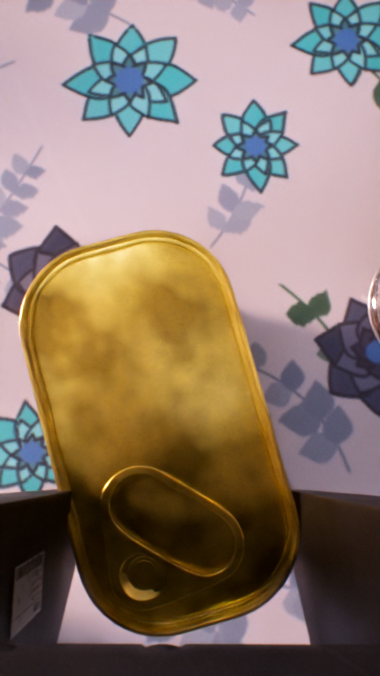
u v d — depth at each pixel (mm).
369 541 86
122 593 135
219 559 138
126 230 228
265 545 139
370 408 222
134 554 136
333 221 229
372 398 222
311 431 221
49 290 144
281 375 223
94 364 142
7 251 227
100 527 139
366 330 225
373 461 220
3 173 230
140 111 233
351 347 224
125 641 213
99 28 236
